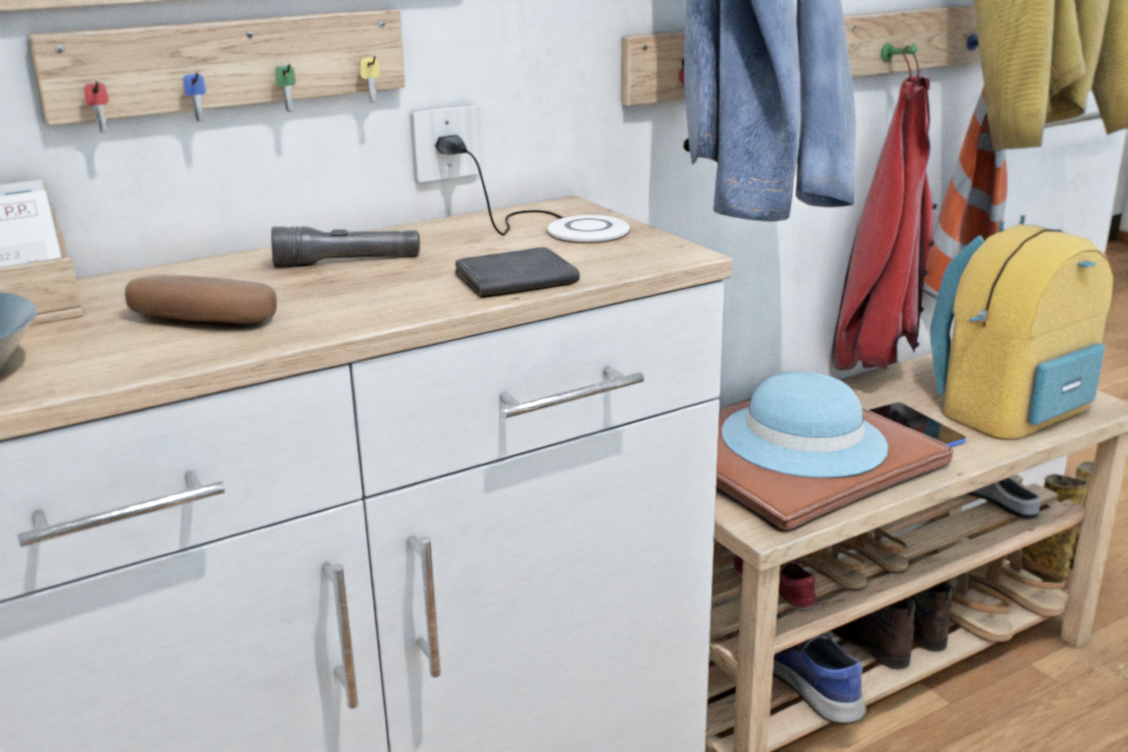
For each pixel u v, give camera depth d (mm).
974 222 1867
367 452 1094
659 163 1577
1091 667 1906
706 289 1248
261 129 1275
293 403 1036
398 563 1158
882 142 1787
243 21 1208
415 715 1239
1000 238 1681
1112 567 2183
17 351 1027
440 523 1168
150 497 995
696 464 1332
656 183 1585
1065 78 1582
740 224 1691
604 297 1174
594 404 1221
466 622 1231
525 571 1251
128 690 1048
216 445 1011
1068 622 1956
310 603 1119
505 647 1273
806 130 1334
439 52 1354
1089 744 1735
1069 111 1682
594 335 1189
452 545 1186
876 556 1761
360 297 1148
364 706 1198
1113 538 2279
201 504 1022
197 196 1264
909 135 1679
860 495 1521
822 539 1470
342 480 1090
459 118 1386
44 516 939
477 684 1270
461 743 1288
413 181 1393
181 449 995
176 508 1011
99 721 1043
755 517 1499
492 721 1302
